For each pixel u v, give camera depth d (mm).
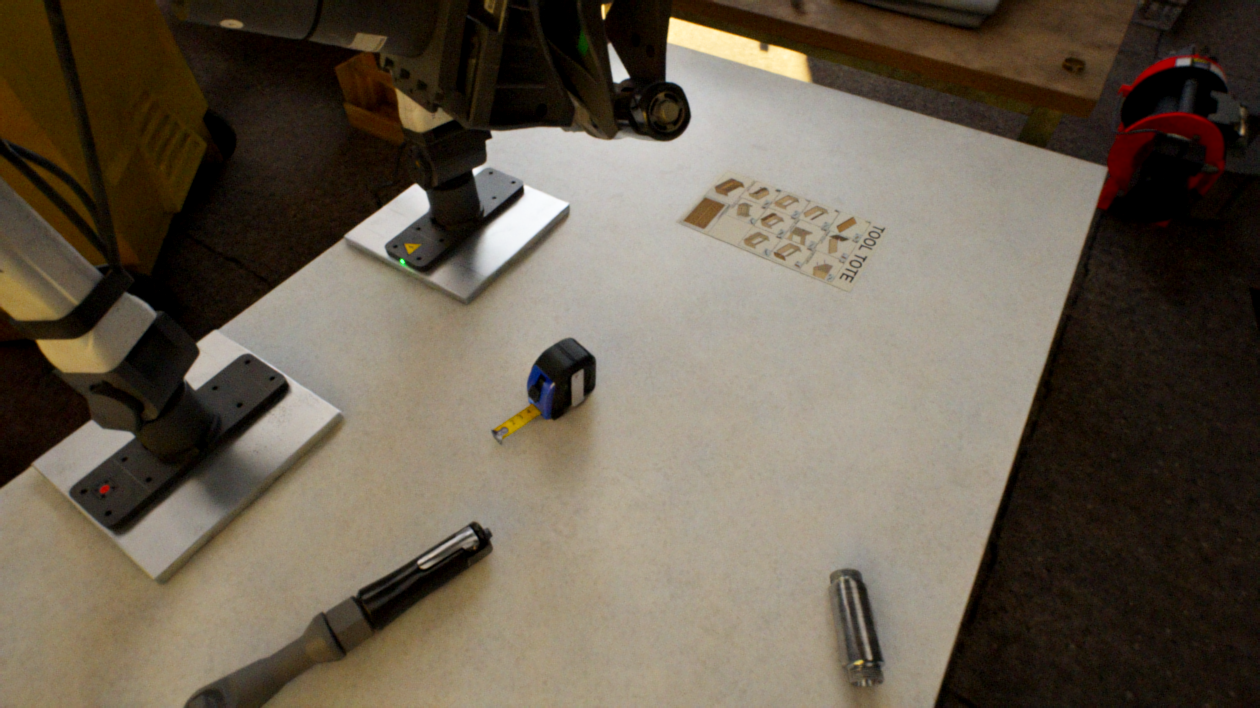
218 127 2151
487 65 328
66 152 1409
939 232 838
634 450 644
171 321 552
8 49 1309
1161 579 1297
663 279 794
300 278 807
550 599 554
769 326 743
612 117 418
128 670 525
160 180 1727
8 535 600
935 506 601
